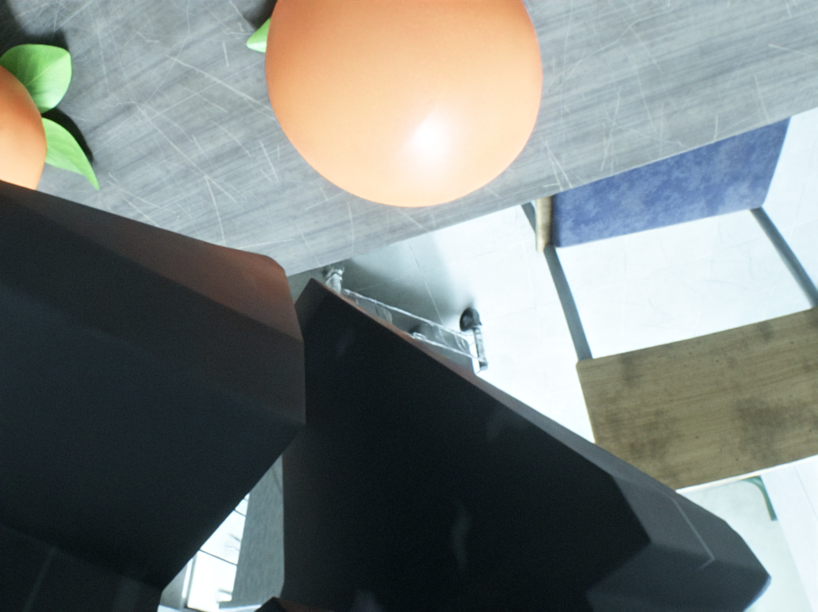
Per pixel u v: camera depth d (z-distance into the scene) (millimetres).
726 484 2389
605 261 1208
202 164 270
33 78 236
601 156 228
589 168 235
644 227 572
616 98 204
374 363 62
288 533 63
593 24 182
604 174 235
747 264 1122
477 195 260
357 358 67
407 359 56
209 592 1554
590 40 187
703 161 484
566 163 235
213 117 248
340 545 52
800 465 1492
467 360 1265
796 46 158
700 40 173
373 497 51
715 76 182
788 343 406
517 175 246
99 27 217
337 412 66
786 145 845
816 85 167
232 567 1716
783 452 350
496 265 1277
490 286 1337
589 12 179
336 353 73
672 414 438
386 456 52
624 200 549
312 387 76
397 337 60
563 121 219
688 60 181
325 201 278
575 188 551
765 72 172
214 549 1665
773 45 162
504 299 1368
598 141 222
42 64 227
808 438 342
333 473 60
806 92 171
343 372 69
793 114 182
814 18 146
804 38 154
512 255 1244
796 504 1522
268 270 60
